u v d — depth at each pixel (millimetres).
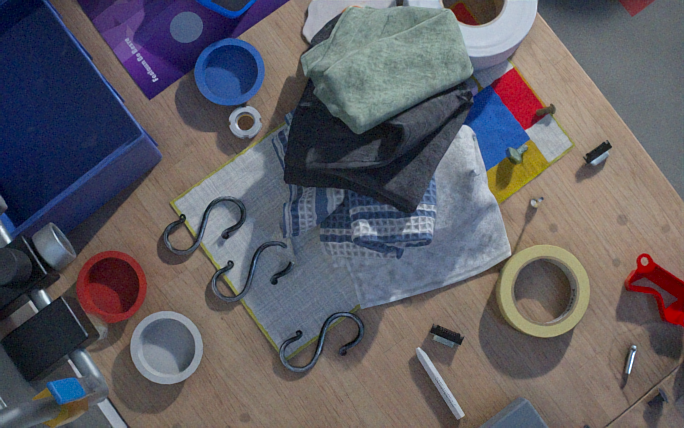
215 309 968
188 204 984
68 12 1016
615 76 1952
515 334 970
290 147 959
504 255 973
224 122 999
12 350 739
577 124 1007
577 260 958
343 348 959
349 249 943
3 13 966
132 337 944
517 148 990
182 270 974
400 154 891
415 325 970
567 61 1018
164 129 997
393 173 914
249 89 1003
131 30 1013
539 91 1012
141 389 954
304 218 941
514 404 924
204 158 993
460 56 930
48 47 1005
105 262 971
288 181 975
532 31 1023
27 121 991
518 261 957
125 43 1010
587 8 1975
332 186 930
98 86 999
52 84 998
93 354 958
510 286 953
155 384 955
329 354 963
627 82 1951
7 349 740
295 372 960
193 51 1010
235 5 975
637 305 977
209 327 965
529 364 966
